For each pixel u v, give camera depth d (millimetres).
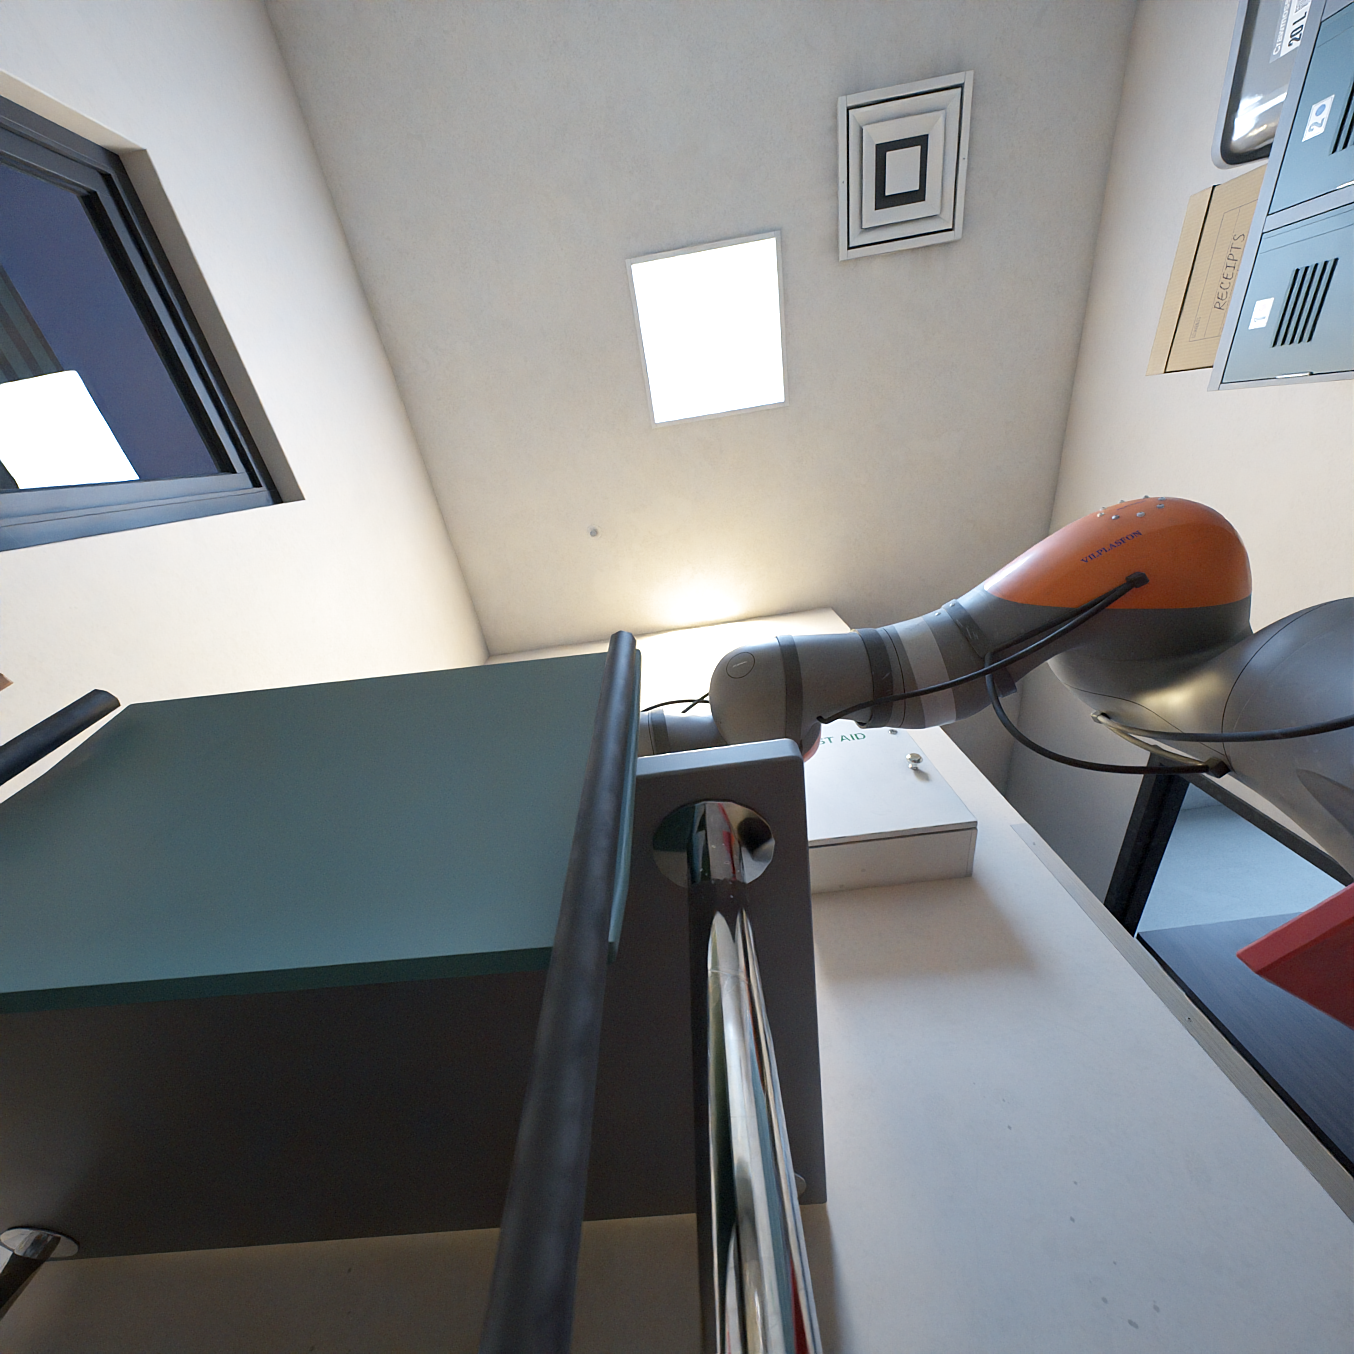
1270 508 1485
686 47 1700
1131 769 407
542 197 1865
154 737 358
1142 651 494
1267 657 366
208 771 320
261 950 201
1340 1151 1663
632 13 1665
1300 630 358
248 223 1451
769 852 365
